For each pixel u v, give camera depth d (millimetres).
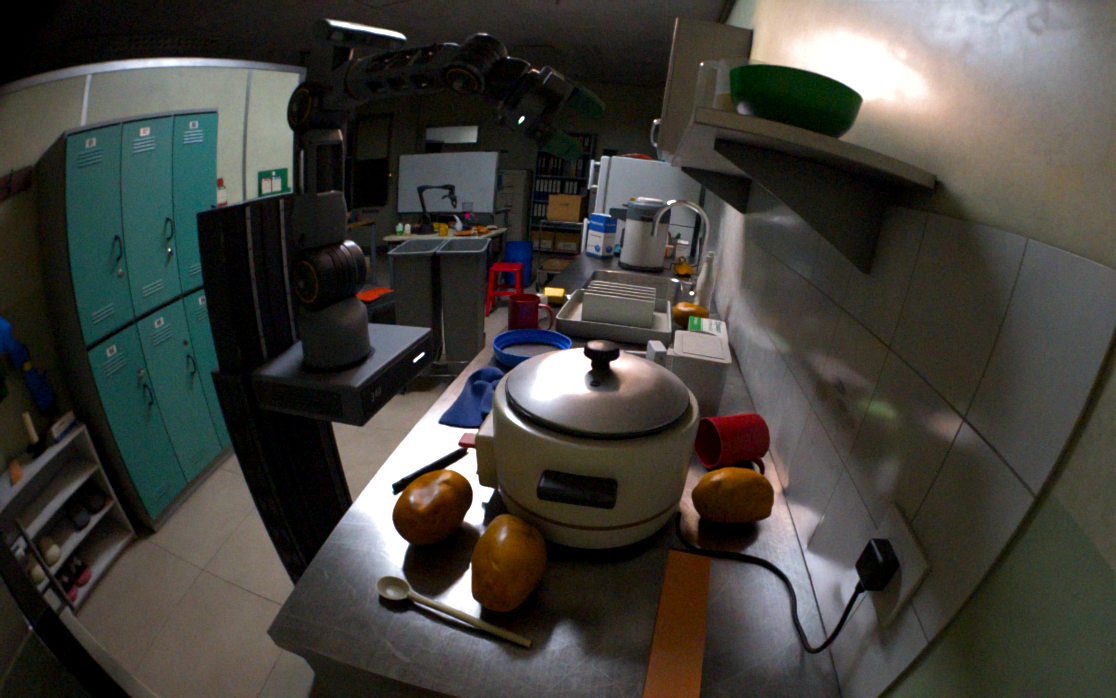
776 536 616
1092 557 165
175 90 923
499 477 543
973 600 262
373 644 382
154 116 730
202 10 991
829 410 572
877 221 447
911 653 313
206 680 870
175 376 1323
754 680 419
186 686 812
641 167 2367
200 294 1390
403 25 2682
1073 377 191
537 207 6422
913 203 386
